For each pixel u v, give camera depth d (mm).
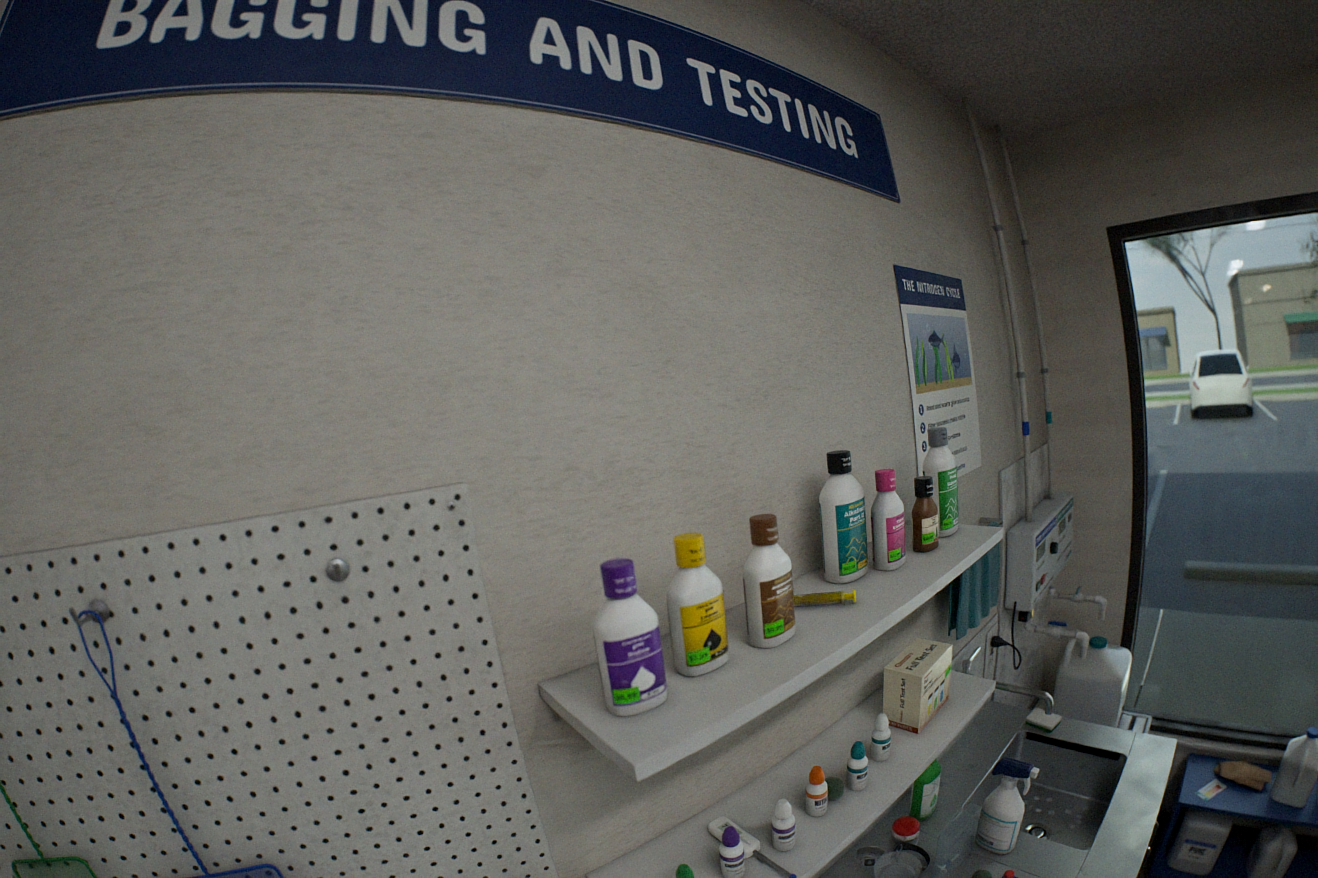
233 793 355
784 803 587
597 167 632
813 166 872
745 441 755
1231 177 970
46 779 240
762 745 768
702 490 708
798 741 818
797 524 814
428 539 493
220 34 365
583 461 612
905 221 1065
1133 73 995
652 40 681
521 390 572
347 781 423
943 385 1115
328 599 435
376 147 480
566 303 605
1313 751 658
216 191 389
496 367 557
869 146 994
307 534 428
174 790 320
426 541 492
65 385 309
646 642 485
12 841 192
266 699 390
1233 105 887
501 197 561
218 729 359
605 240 636
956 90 1272
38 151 269
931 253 1128
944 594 1116
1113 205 1342
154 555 344
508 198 566
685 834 646
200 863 310
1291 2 439
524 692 557
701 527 705
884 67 1100
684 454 693
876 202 998
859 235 950
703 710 475
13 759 221
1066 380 1603
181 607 355
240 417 411
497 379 557
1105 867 614
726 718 457
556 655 582
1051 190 1518
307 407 448
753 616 591
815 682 840
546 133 593
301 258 443
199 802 333
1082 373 1548
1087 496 1571
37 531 286
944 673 829
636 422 654
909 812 973
